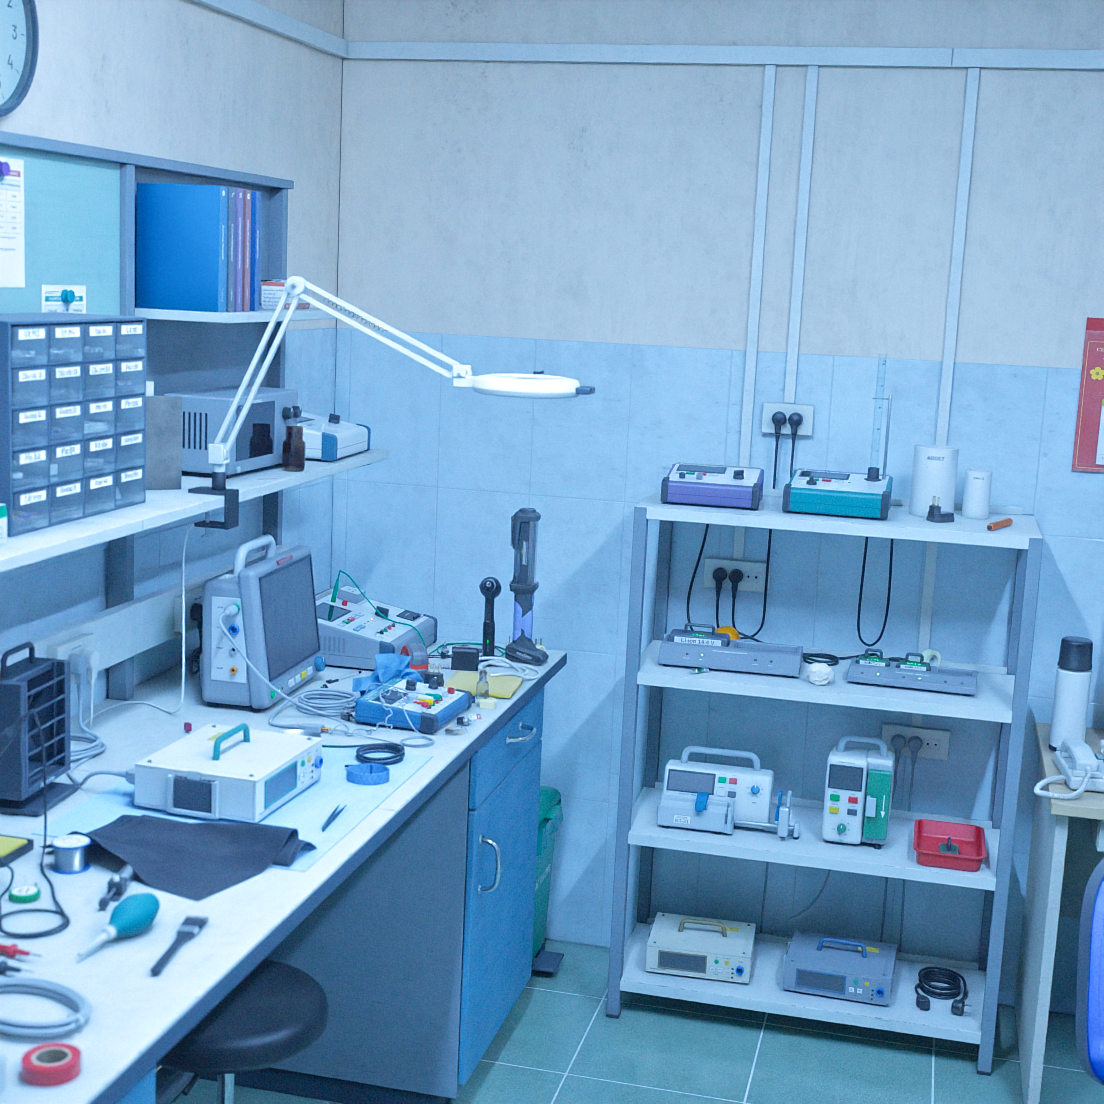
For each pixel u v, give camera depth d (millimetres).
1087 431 3784
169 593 3225
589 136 3971
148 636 3153
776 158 3871
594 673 4180
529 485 4145
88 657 2844
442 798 3249
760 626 4018
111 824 2452
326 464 3439
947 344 3826
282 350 3750
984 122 3745
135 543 3235
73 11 2849
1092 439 3785
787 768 4094
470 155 4050
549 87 3976
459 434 4168
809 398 3938
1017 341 3802
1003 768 3924
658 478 4060
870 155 3817
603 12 3916
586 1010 3912
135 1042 1785
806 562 4002
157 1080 3487
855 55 3768
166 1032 1821
